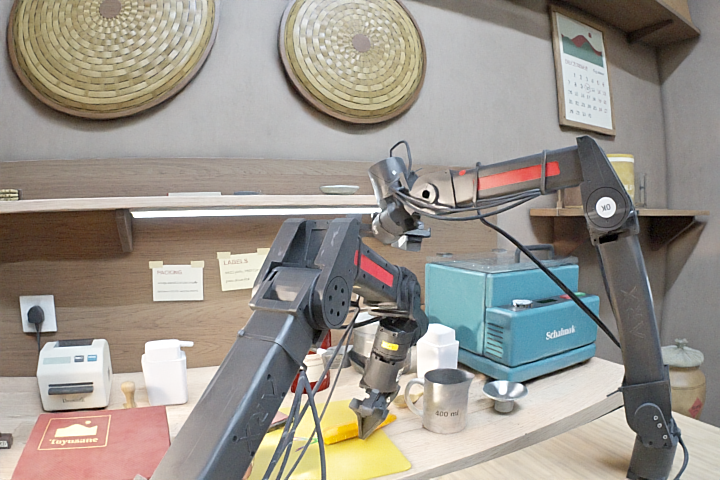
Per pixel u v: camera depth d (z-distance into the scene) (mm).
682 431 516
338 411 769
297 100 1090
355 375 965
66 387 675
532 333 835
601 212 450
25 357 820
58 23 800
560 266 973
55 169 842
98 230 890
